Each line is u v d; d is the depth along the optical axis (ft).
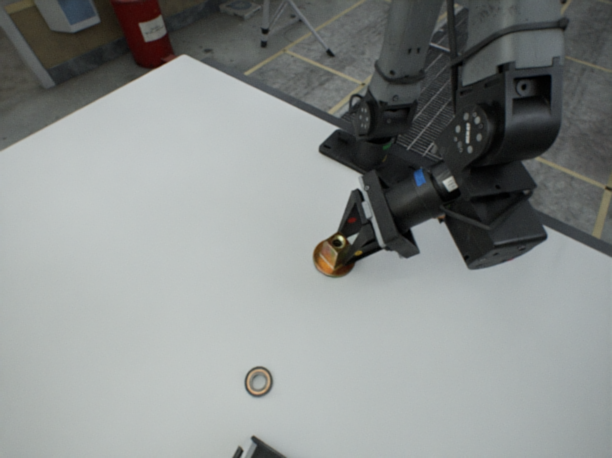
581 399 1.227
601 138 6.531
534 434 1.158
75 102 6.753
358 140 1.758
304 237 1.610
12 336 1.303
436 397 1.218
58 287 1.427
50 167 1.834
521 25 0.733
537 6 0.738
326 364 1.274
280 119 2.133
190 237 1.593
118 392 1.199
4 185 1.750
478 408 1.201
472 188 0.901
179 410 1.172
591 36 9.049
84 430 1.130
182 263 1.510
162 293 1.424
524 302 1.444
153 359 1.268
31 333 1.312
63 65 6.968
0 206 1.670
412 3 1.125
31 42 6.355
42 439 1.112
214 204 1.714
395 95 1.388
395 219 1.163
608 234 5.177
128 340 1.306
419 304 1.426
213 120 2.109
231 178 1.823
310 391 1.218
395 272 1.513
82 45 7.083
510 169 0.941
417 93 1.406
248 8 9.164
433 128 6.583
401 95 1.395
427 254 1.573
